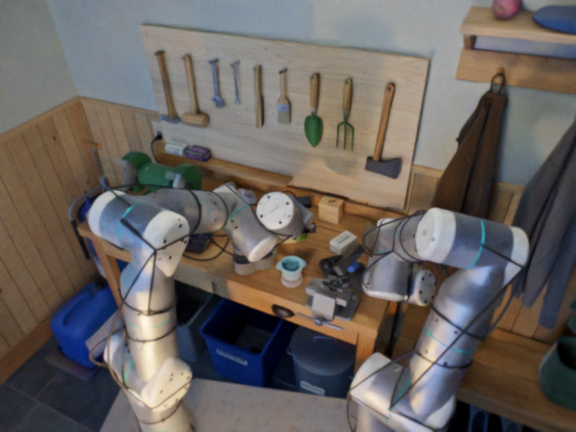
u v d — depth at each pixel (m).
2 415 2.214
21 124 2.096
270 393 1.386
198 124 1.950
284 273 1.619
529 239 1.541
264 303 1.726
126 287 0.853
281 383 2.312
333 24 1.560
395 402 0.885
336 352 2.024
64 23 2.109
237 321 2.493
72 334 2.238
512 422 2.036
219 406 1.357
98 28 2.036
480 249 0.788
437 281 1.706
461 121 1.561
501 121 1.502
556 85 1.353
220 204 1.087
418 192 1.789
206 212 1.025
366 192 1.855
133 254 0.835
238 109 1.895
